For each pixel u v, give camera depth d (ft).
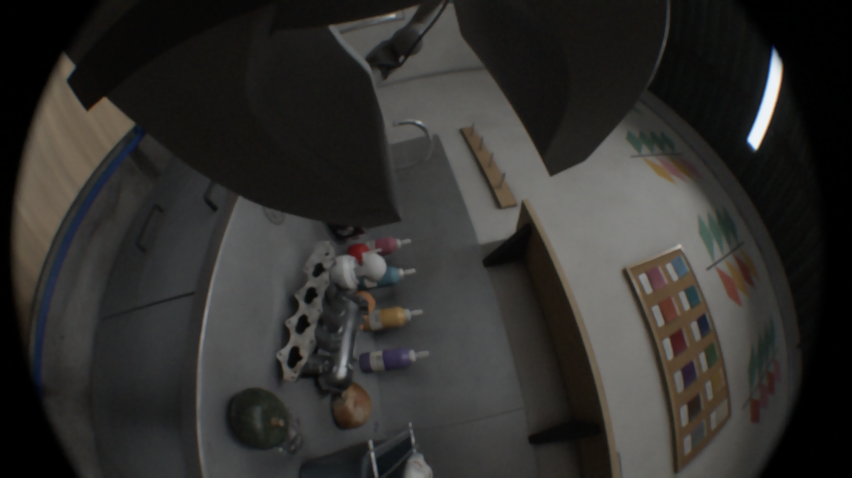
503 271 2.664
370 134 0.221
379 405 2.072
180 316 0.786
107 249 1.363
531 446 1.677
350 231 2.028
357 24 4.372
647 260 2.269
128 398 0.564
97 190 1.018
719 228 2.158
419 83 5.695
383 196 0.205
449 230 3.042
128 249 1.362
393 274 2.335
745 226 1.935
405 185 3.587
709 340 1.507
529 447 1.676
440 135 4.167
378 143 0.230
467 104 4.677
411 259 2.922
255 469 0.559
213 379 0.586
